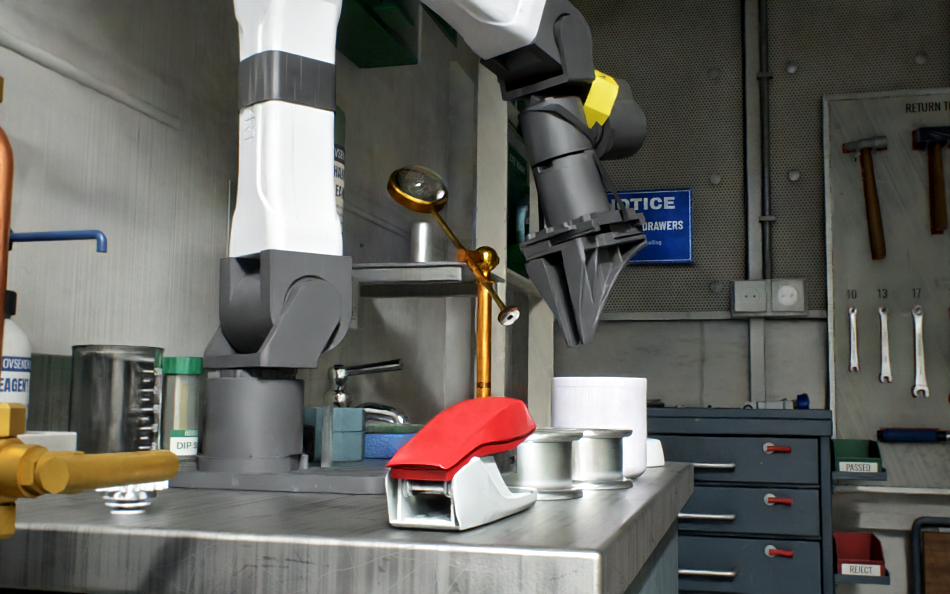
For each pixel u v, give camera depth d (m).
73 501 0.526
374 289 1.452
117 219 0.915
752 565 2.182
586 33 0.833
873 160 2.612
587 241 0.802
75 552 0.431
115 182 0.913
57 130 0.838
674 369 2.791
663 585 0.770
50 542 0.434
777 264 2.719
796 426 2.187
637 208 2.791
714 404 2.753
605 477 0.638
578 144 0.831
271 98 0.640
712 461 2.227
